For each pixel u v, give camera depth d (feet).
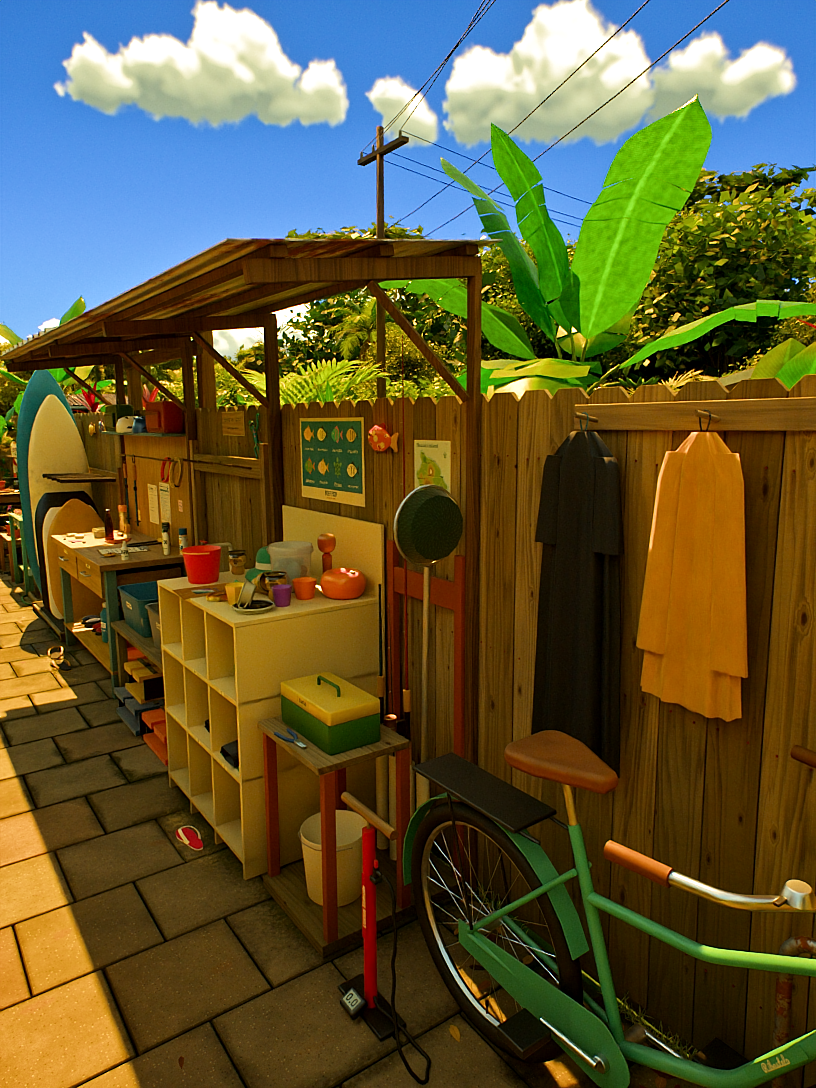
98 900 8.916
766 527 5.572
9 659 17.964
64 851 9.936
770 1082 5.512
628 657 6.738
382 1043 6.854
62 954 8.042
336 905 7.929
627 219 14.617
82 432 23.497
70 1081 6.534
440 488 8.212
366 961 7.125
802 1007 5.744
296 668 9.270
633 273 15.457
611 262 15.288
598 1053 5.530
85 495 21.587
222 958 7.935
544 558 7.084
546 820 7.839
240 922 8.487
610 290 15.706
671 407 6.045
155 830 10.400
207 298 9.819
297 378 20.765
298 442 11.628
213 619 9.579
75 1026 7.106
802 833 5.589
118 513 21.069
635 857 4.017
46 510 21.019
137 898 8.938
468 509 8.203
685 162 13.600
